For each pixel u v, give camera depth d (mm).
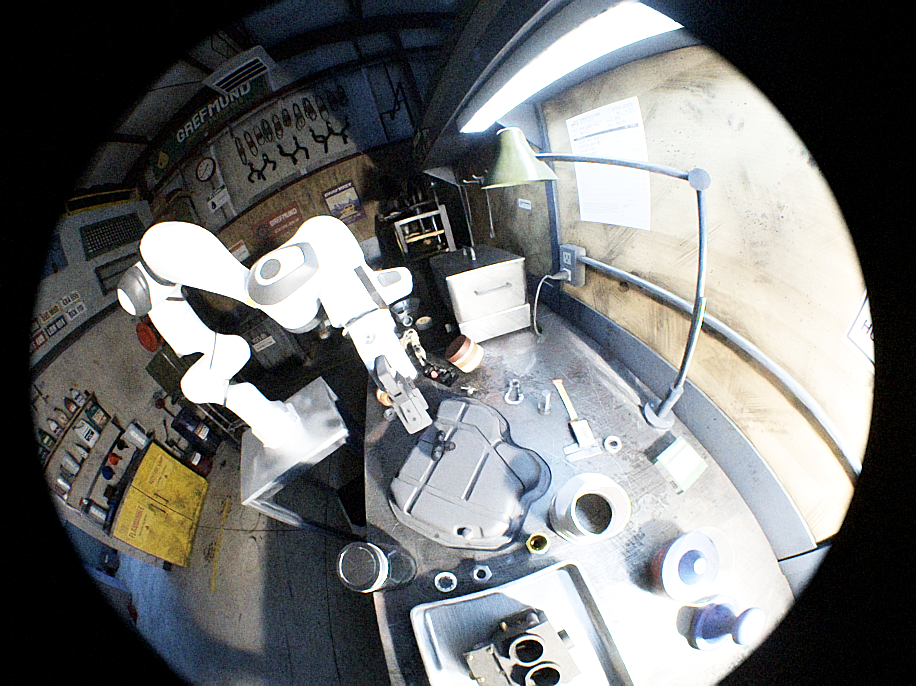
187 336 329
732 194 103
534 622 155
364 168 2071
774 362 119
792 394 93
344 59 914
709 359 257
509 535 309
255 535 1079
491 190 826
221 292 270
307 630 570
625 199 303
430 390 629
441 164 998
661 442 336
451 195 1475
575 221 483
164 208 1048
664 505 250
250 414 530
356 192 2253
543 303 850
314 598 749
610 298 491
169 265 163
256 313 2366
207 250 208
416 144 823
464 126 390
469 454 396
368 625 639
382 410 612
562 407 481
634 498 285
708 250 192
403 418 266
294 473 559
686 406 327
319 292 271
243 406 508
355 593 792
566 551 262
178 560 649
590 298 572
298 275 233
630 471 324
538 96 267
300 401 781
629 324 457
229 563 854
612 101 164
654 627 103
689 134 100
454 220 1725
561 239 579
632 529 247
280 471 536
